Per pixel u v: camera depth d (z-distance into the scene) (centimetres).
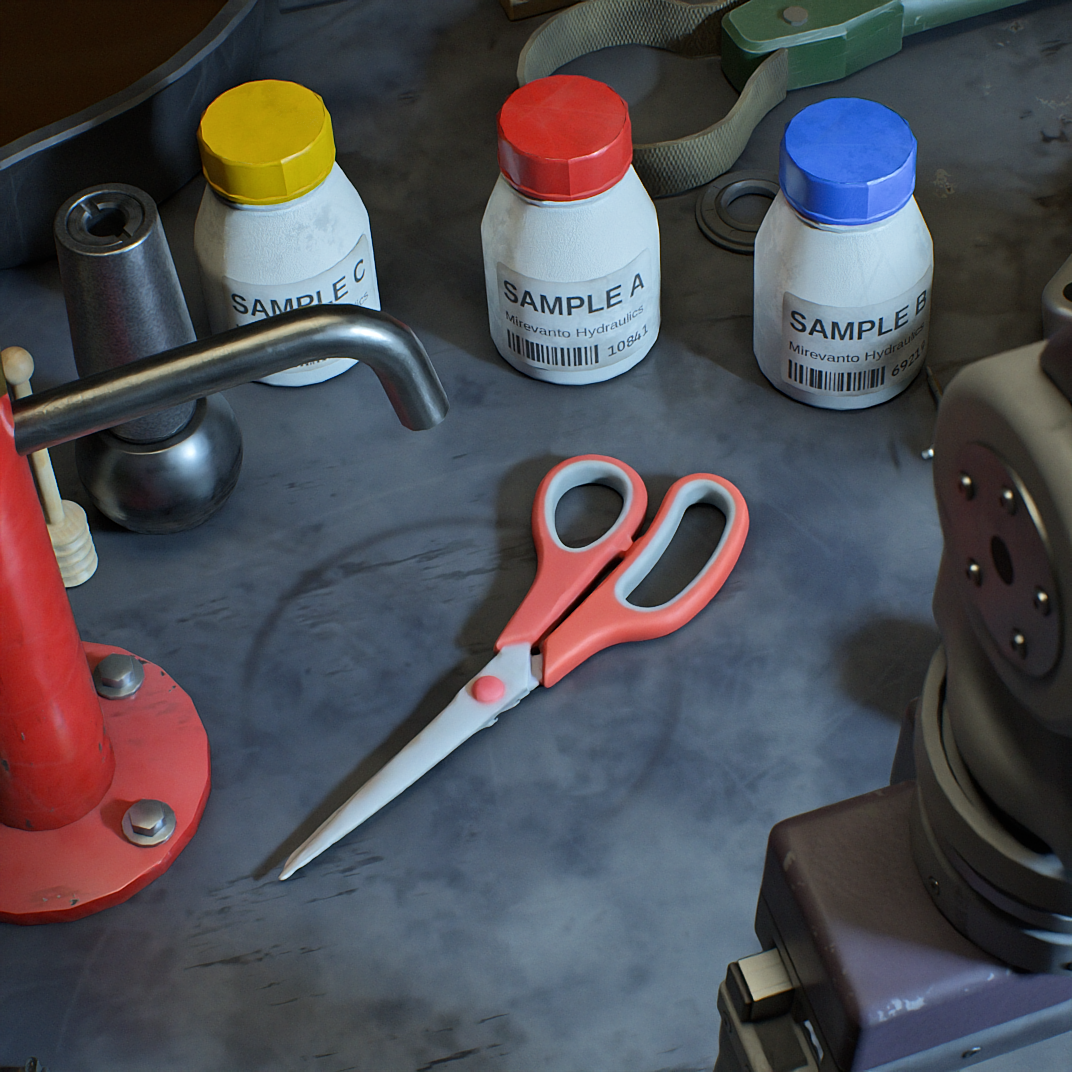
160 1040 83.7
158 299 87.9
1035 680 44.2
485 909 86.1
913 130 107.7
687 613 92.0
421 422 80.0
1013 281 102.2
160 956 85.6
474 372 100.7
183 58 100.9
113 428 92.5
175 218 106.8
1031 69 109.7
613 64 111.1
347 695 91.7
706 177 105.7
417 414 79.7
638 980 84.2
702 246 104.2
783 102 109.1
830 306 94.2
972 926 52.3
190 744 89.8
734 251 103.8
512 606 93.7
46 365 102.1
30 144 98.3
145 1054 83.4
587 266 95.4
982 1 110.1
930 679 50.9
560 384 99.8
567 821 88.0
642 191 96.6
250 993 84.6
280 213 95.0
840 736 89.5
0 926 86.6
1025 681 44.6
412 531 96.0
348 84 111.2
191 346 76.7
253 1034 83.7
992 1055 56.2
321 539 96.0
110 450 92.8
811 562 94.2
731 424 98.4
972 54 110.5
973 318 101.1
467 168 107.6
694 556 94.7
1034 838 49.6
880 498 95.8
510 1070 82.4
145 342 88.6
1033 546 42.3
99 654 92.3
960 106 108.5
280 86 95.5
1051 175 105.7
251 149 93.5
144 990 84.8
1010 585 43.7
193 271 104.9
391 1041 83.3
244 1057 83.2
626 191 95.2
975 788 50.2
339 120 109.9
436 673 92.1
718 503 95.3
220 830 88.5
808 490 96.3
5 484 76.3
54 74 110.7
